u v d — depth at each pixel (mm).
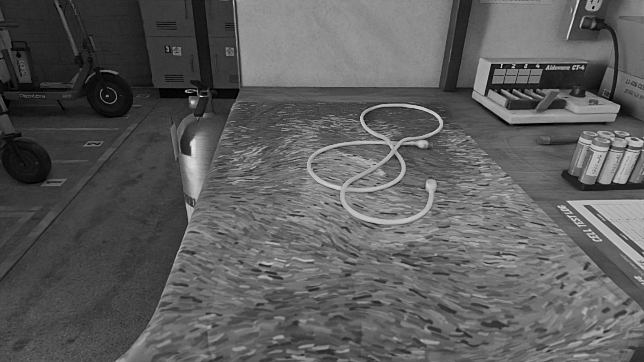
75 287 1654
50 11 3771
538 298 387
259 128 755
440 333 365
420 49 985
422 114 842
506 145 714
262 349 355
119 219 2078
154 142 2924
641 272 428
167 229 2013
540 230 489
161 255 1840
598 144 550
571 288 403
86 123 3213
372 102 905
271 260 430
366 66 997
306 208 519
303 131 746
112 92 3249
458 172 617
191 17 3426
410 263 430
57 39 3890
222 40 3530
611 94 874
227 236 465
